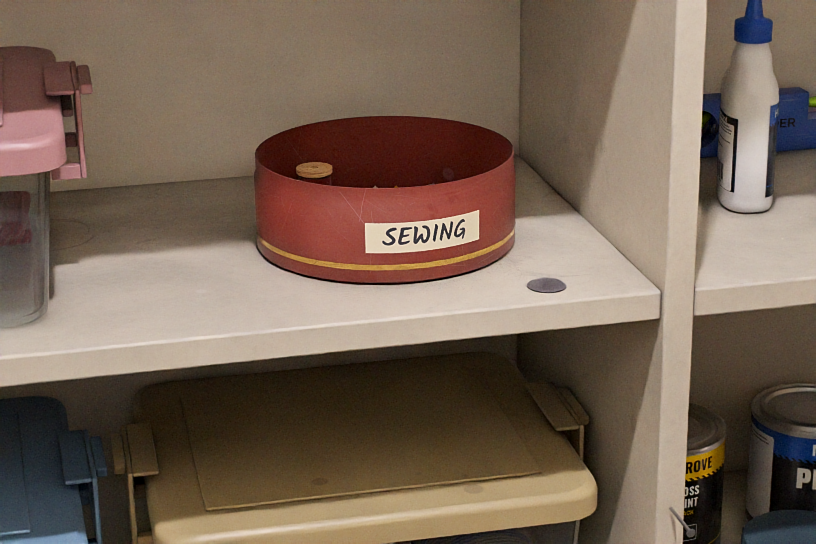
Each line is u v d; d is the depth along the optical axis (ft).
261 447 4.476
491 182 4.107
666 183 3.919
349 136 4.571
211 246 4.331
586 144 4.447
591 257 4.219
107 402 5.033
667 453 4.135
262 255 4.264
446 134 4.540
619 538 4.479
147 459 4.385
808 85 5.211
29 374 3.715
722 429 5.026
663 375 4.062
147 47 4.715
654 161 3.980
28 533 4.082
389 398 4.750
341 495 4.234
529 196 4.677
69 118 4.731
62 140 3.705
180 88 4.774
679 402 4.096
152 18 4.692
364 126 4.572
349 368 4.967
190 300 3.984
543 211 4.556
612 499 4.506
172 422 4.644
